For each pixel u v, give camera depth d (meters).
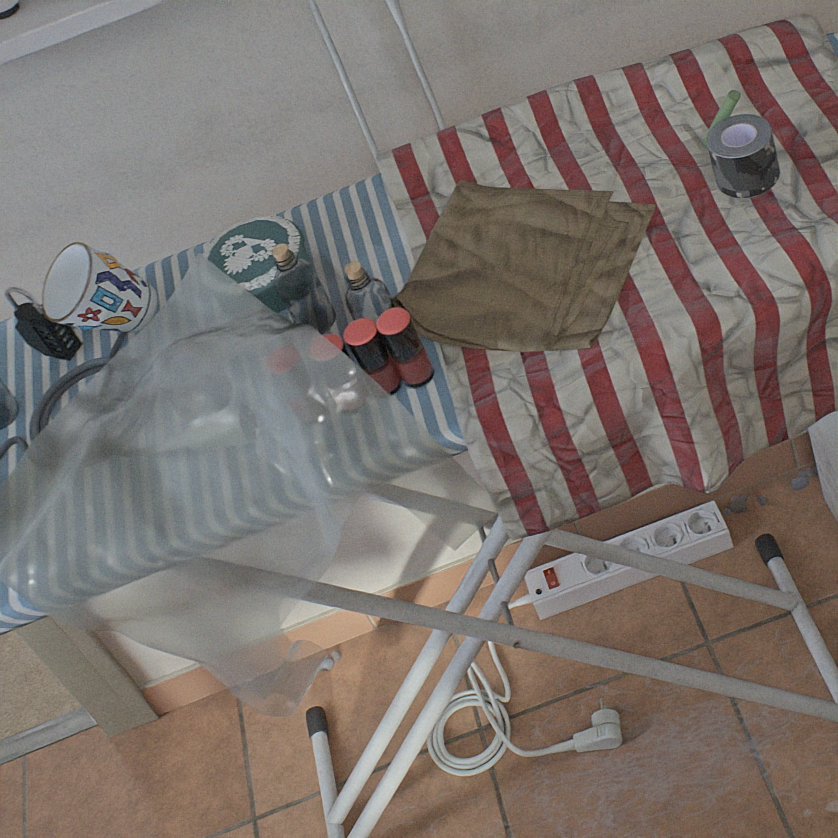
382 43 1.625
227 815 2.137
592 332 1.331
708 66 1.515
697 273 1.353
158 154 1.653
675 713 2.042
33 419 1.462
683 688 2.062
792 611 2.071
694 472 1.363
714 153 1.342
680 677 1.803
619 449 1.352
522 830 1.996
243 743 2.206
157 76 1.591
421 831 2.036
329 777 2.103
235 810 2.138
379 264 1.487
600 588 2.177
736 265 1.340
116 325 1.486
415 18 1.614
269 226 1.499
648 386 1.297
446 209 1.493
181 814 2.160
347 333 1.320
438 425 1.322
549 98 1.558
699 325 1.291
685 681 1.809
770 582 2.132
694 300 1.325
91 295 1.445
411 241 1.493
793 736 1.976
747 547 2.179
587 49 1.690
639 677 2.091
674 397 1.307
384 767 2.113
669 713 2.044
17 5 1.246
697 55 1.526
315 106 1.658
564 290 1.381
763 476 2.237
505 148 1.541
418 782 2.083
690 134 1.481
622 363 1.291
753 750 1.978
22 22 1.232
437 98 1.687
